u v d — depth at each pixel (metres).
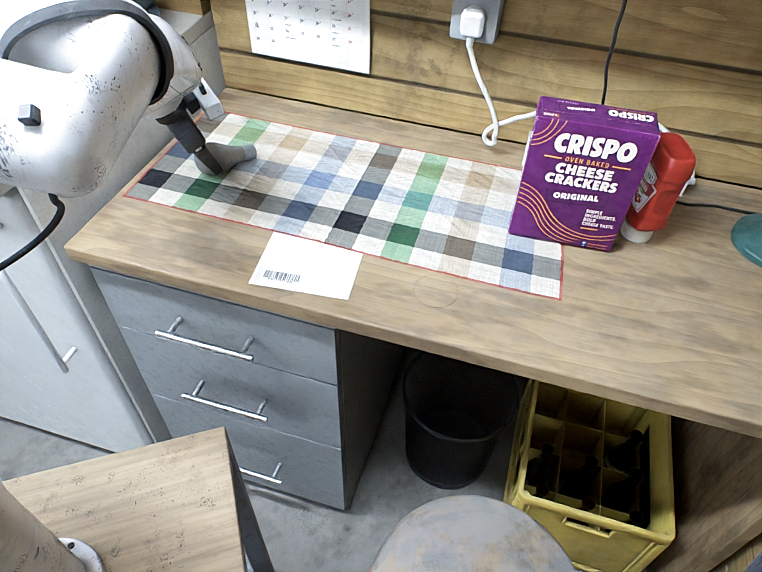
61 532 0.696
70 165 0.389
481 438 1.209
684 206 1.003
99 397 1.204
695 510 1.144
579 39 0.956
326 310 0.812
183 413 1.221
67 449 1.466
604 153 0.789
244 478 1.383
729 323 0.824
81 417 1.314
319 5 1.031
